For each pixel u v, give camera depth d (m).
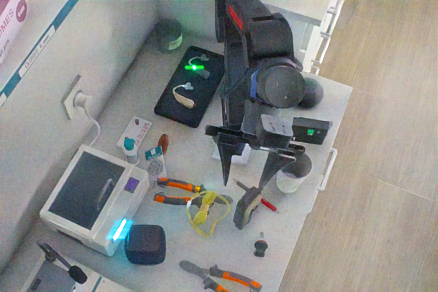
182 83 1.409
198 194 1.216
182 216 1.232
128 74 1.444
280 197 1.235
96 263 1.194
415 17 2.407
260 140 0.744
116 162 1.202
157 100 1.395
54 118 1.157
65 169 1.322
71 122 1.248
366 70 2.281
